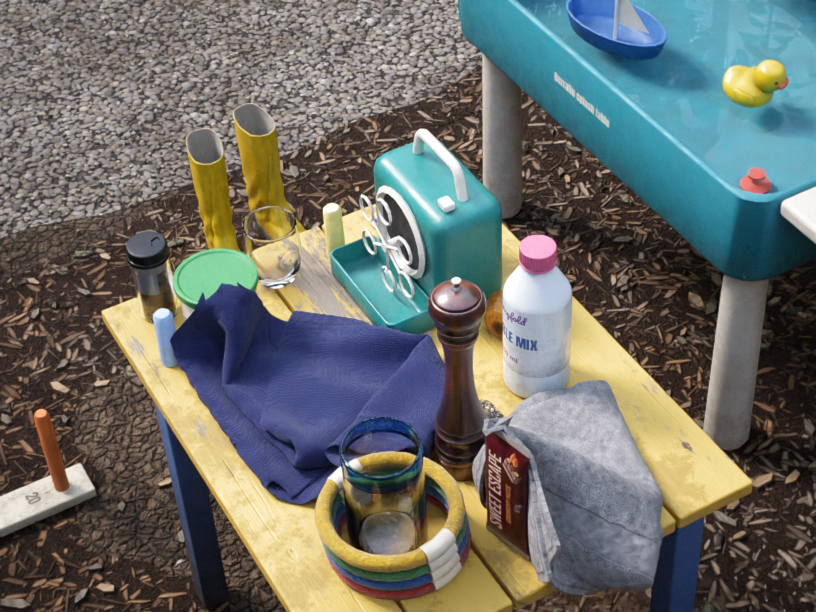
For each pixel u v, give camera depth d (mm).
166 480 2386
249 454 1702
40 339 2623
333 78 3112
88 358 2586
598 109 2254
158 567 2276
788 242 2085
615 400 1726
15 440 2464
